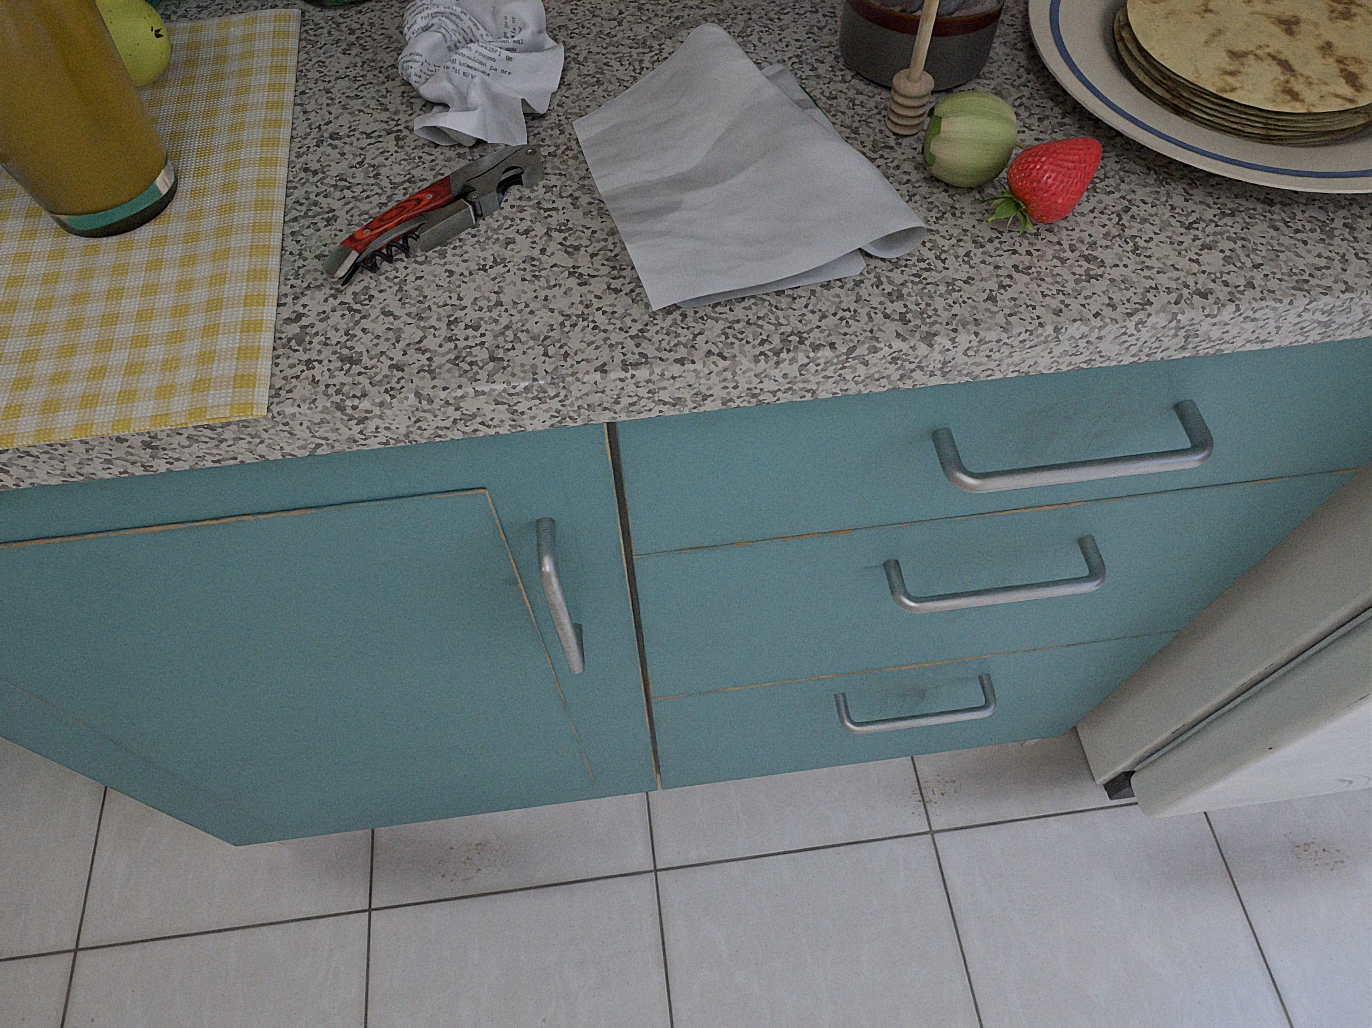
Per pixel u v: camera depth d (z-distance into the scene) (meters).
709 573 0.622
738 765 1.044
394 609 0.601
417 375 0.404
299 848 1.166
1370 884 1.129
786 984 1.082
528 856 1.158
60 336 0.415
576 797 1.072
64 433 0.386
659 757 0.977
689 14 0.539
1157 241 0.440
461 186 0.449
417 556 0.547
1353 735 0.803
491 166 0.455
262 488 0.474
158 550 0.505
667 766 1.010
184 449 0.407
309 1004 1.077
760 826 1.173
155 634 0.588
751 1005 1.071
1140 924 1.109
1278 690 0.798
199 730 0.737
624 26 0.534
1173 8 0.492
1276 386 0.515
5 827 1.184
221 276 0.431
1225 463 0.584
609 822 1.178
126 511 0.475
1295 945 1.095
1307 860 1.144
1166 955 1.092
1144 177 0.463
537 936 1.111
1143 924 1.109
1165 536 0.667
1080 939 1.102
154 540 0.496
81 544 0.490
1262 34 0.479
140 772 0.812
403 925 1.119
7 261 0.438
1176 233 0.443
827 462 0.522
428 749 0.849
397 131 0.488
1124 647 0.867
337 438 0.414
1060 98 0.496
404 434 0.418
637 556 0.590
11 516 0.466
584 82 0.508
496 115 0.473
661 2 0.546
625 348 0.410
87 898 1.139
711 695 0.832
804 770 1.102
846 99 0.497
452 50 0.504
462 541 0.539
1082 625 0.802
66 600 0.538
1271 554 0.787
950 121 0.429
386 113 0.496
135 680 0.643
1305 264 0.431
